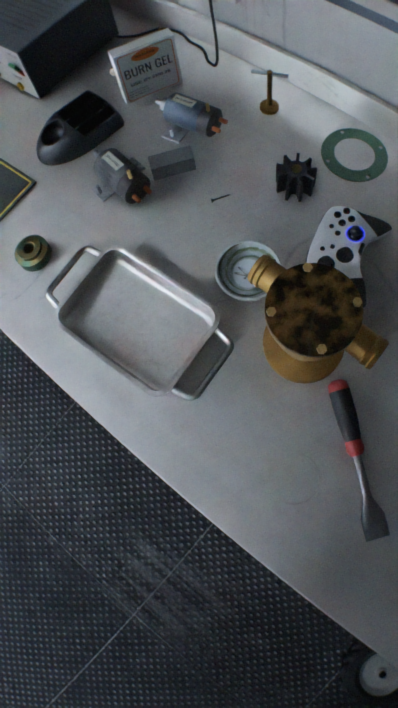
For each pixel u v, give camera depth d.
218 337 0.697
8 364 1.723
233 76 0.846
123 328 0.711
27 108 0.878
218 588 1.429
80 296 0.726
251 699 1.309
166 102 0.772
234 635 1.379
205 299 0.716
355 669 1.251
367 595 0.572
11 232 0.790
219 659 1.360
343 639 1.339
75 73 0.893
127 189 0.729
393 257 0.706
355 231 0.664
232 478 0.637
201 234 0.749
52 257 0.765
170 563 1.467
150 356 0.694
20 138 0.854
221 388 0.674
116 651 1.394
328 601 0.576
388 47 0.634
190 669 1.358
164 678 1.355
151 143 0.814
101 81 0.877
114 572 1.473
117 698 1.345
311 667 1.322
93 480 1.569
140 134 0.823
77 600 1.455
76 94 0.873
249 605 1.403
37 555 1.510
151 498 1.534
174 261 0.740
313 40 0.723
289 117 0.803
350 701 1.272
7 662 1.405
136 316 0.715
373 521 0.595
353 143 0.775
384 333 0.673
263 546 0.606
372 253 0.711
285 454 0.639
